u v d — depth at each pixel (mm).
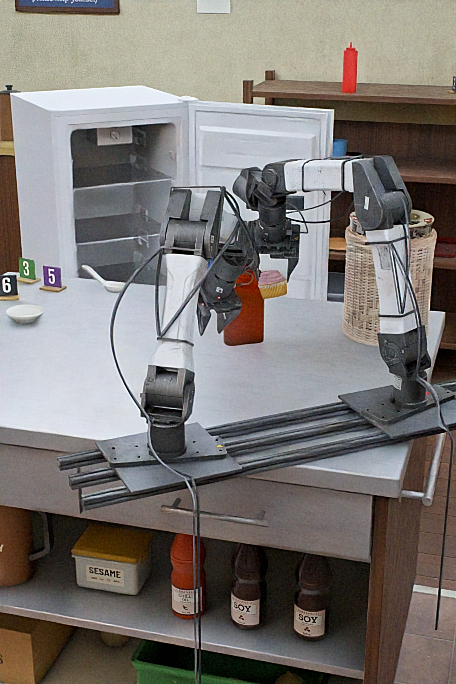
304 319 2482
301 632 2034
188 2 4400
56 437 1905
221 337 2366
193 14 4412
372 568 1850
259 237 2138
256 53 4395
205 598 2118
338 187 1909
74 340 2346
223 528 1885
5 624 2285
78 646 2448
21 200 3506
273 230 2094
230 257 2039
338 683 2327
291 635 2059
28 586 2215
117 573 2165
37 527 2440
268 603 2160
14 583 2211
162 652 2350
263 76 4421
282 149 3106
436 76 4224
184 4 4407
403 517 2154
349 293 2332
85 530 2428
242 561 2019
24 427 1922
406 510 2215
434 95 3943
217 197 1773
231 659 2399
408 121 4318
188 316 1731
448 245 4299
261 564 2024
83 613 2126
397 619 2283
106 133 3247
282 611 2134
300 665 1994
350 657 1996
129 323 2452
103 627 2098
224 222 1901
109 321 2465
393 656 2279
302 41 4325
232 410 1994
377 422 1883
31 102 3213
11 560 2188
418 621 2753
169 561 2306
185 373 1710
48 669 2366
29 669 2290
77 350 2288
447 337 4252
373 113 4347
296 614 2033
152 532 2420
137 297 2634
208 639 2047
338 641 2042
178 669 2144
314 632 2026
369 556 1843
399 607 2306
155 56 4522
